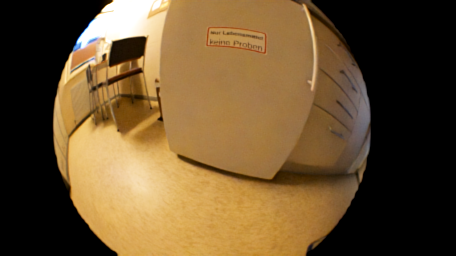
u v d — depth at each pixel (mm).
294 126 283
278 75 233
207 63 285
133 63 1050
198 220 308
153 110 1034
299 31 114
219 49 252
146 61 984
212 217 325
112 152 503
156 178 453
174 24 225
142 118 896
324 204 177
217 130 393
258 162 405
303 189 372
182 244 186
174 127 460
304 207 263
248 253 134
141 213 265
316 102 236
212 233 255
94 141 511
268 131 328
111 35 538
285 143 323
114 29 485
